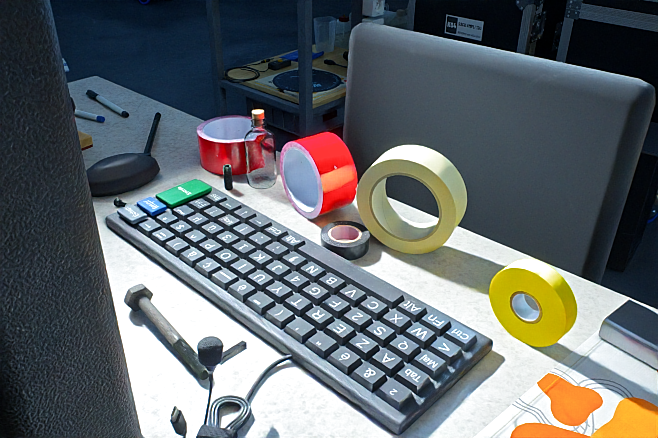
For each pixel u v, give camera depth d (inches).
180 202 29.66
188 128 39.05
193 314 23.89
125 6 191.50
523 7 85.70
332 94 103.02
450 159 32.13
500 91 29.17
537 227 30.26
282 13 185.89
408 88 32.33
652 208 83.86
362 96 34.40
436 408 20.07
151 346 22.37
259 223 27.98
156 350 22.20
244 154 33.26
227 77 109.75
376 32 32.74
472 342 21.77
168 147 36.64
